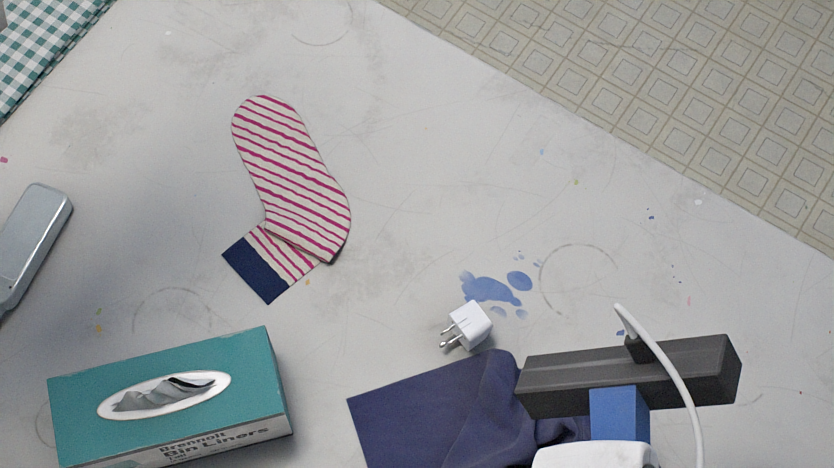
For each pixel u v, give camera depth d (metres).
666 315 1.161
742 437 1.113
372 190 1.215
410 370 1.138
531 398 0.671
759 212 2.016
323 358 1.143
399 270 1.180
